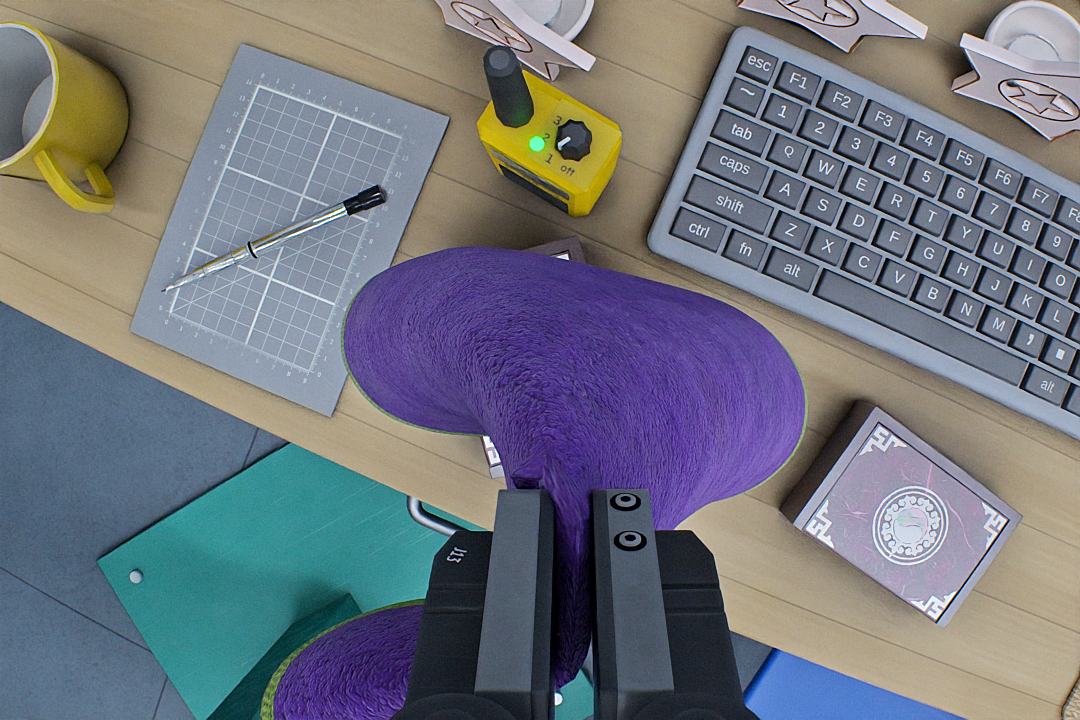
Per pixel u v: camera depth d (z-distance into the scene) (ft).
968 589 1.623
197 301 1.740
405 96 1.721
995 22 1.571
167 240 1.736
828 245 1.648
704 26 1.702
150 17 1.725
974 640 1.744
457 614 0.325
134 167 1.740
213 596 4.218
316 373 1.741
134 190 1.742
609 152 1.333
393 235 1.725
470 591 0.337
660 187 1.718
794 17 1.636
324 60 1.722
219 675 4.237
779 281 1.677
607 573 0.324
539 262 0.754
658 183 1.718
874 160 1.633
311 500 4.183
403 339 0.670
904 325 1.655
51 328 4.221
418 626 0.471
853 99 1.621
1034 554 1.733
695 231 1.656
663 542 0.362
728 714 0.257
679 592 0.334
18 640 4.304
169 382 1.759
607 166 1.379
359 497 4.177
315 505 4.184
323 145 1.721
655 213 1.721
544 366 0.469
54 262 1.753
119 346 1.757
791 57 1.638
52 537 4.270
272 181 1.726
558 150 1.328
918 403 1.725
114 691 4.301
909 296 1.669
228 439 4.223
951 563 1.622
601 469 0.413
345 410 1.752
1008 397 1.677
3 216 1.751
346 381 1.749
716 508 1.744
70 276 1.753
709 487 0.697
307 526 4.190
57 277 1.754
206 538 4.205
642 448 0.487
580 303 0.616
